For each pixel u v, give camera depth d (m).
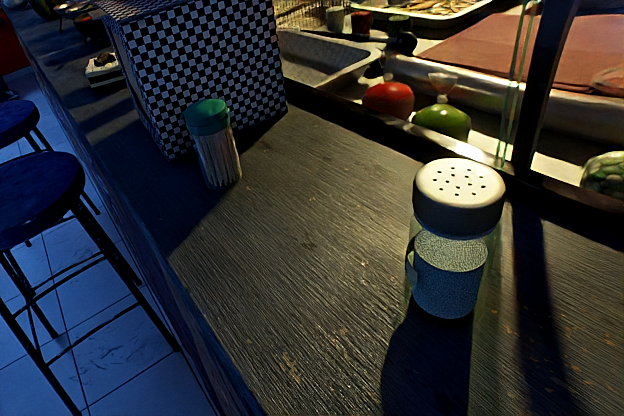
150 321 1.512
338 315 0.248
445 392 0.200
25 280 1.708
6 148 3.122
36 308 1.442
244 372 0.232
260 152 0.415
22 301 1.743
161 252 0.328
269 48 0.426
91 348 1.473
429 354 0.217
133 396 1.290
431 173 0.202
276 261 0.293
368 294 0.255
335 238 0.299
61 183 1.034
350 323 0.242
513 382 0.198
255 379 0.227
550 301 0.226
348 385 0.214
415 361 0.216
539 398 0.192
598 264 0.239
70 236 2.041
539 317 0.220
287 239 0.308
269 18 0.411
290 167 0.383
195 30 0.386
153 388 1.298
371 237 0.292
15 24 1.473
